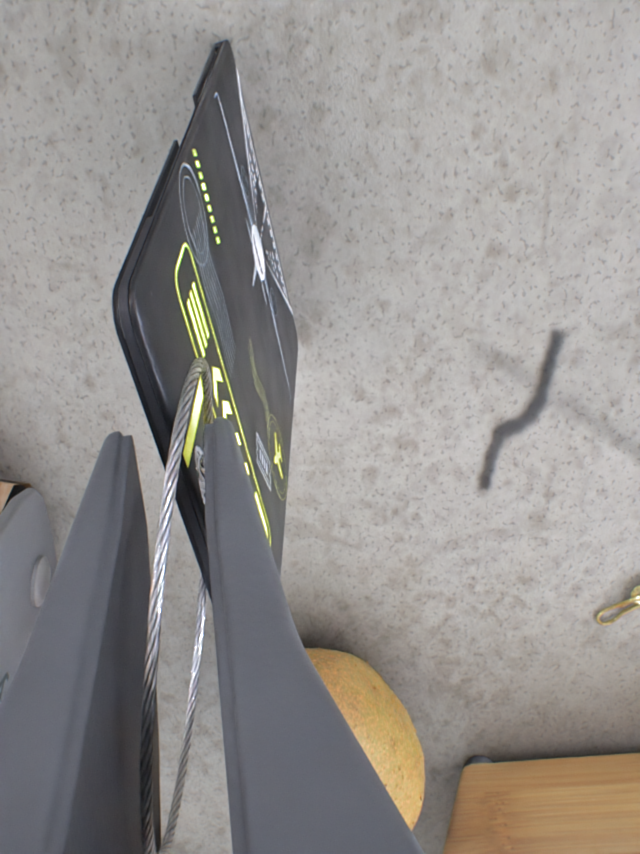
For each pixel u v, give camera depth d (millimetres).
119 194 158
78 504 199
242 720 56
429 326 168
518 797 221
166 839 81
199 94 122
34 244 164
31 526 178
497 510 191
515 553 198
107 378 180
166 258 89
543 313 164
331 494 192
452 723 232
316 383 177
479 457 184
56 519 202
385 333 169
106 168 155
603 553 196
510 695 224
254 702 57
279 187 155
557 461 183
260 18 140
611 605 204
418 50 140
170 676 230
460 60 141
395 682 225
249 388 120
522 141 147
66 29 143
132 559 77
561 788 221
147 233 86
